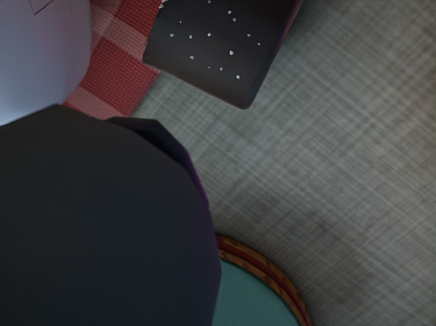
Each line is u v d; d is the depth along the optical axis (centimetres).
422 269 28.7
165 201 5.4
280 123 26.9
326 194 28.0
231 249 29.8
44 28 21.9
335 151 27.0
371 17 24.1
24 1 21.3
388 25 24.1
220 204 29.5
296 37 25.1
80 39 23.9
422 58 24.4
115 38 26.7
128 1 25.8
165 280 5.2
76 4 23.4
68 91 24.1
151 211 5.2
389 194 27.4
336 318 31.1
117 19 26.3
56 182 5.1
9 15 21.2
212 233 5.8
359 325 31.0
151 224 5.2
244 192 28.9
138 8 25.9
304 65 25.5
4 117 22.7
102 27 26.6
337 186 27.7
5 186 5.1
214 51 22.7
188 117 27.8
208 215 5.9
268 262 30.2
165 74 27.1
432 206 27.2
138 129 6.6
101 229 5.0
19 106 22.6
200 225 5.6
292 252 29.9
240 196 29.1
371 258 29.1
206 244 5.6
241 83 23.1
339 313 30.9
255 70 22.7
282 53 25.5
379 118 25.9
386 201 27.5
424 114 25.4
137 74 27.1
